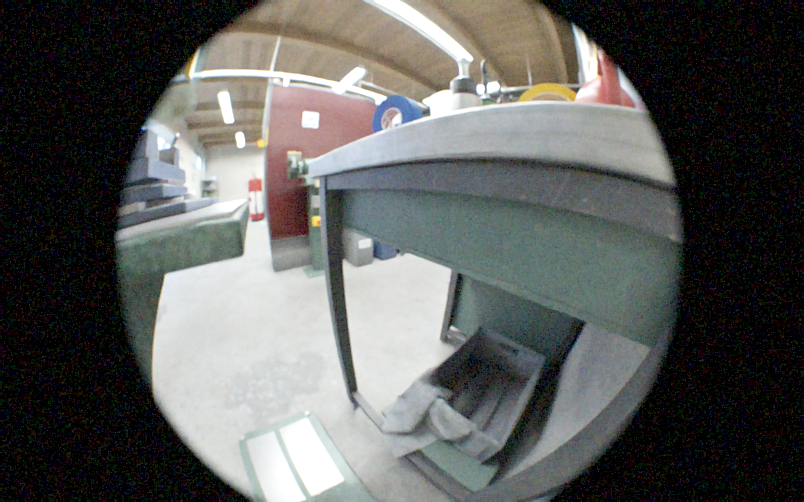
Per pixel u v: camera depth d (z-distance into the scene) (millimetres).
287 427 453
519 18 913
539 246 149
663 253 60
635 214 63
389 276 1878
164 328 691
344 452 448
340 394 691
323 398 658
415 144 171
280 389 649
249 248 2493
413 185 204
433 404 419
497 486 176
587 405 190
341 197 420
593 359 279
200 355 655
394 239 304
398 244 299
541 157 96
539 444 270
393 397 702
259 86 2370
